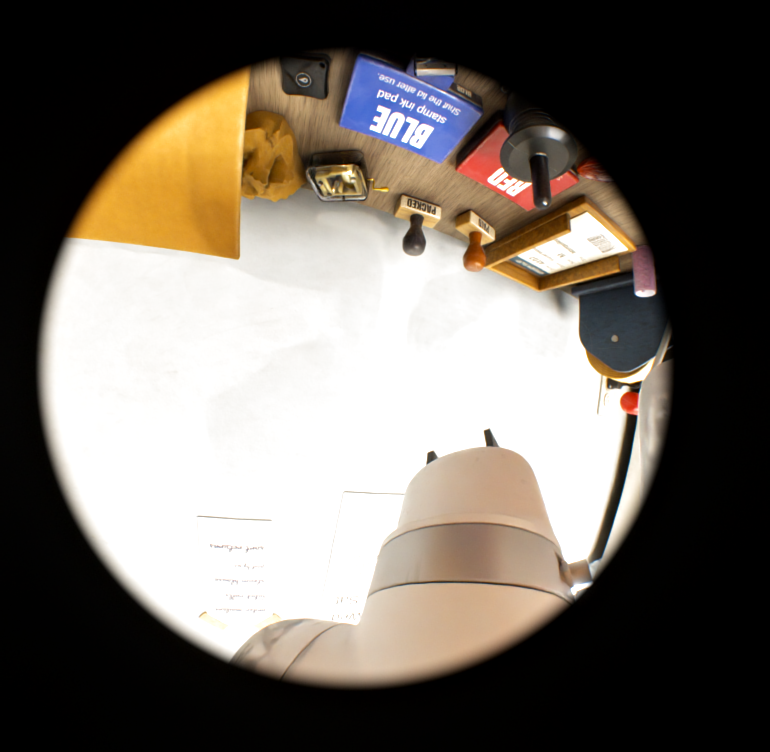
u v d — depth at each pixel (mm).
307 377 327
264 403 313
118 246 259
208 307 294
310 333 327
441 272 375
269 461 315
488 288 399
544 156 118
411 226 290
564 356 455
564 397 458
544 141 109
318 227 327
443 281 376
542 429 440
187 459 288
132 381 270
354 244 340
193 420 291
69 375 245
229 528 300
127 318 266
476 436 396
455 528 74
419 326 366
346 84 152
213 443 297
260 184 212
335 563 337
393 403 357
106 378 260
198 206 104
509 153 126
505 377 410
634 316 287
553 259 316
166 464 281
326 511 335
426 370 369
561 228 229
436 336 373
